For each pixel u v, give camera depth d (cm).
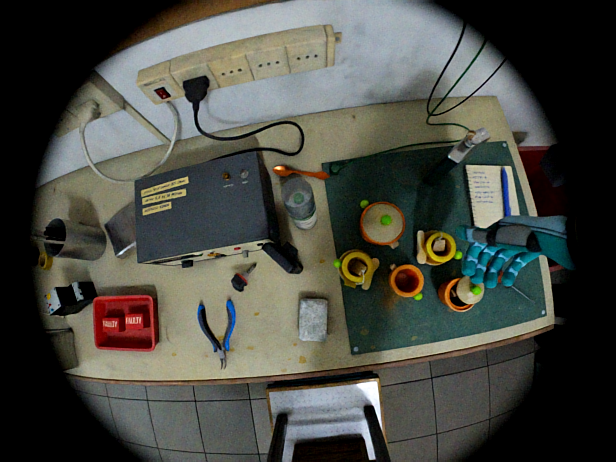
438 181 46.2
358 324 43.8
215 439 126.2
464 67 40.3
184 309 47.1
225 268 47.6
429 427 117.9
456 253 40.6
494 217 43.5
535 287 41.6
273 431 98.9
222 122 50.0
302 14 29.0
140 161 53.0
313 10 28.6
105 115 36.9
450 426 116.7
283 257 31.8
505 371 118.1
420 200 46.0
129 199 51.8
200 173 38.9
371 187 47.2
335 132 49.8
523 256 28.0
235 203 37.7
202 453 125.3
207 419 128.3
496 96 48.1
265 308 45.8
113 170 53.4
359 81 43.3
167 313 47.3
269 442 123.9
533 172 63.9
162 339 46.6
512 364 118.3
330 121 50.2
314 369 43.5
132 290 48.7
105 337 47.2
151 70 32.3
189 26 27.9
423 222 45.4
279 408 110.3
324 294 45.3
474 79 43.6
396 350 42.8
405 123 48.8
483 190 44.4
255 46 31.1
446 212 45.3
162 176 39.5
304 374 43.5
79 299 44.1
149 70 32.3
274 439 93.6
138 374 46.0
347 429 106.3
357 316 44.0
